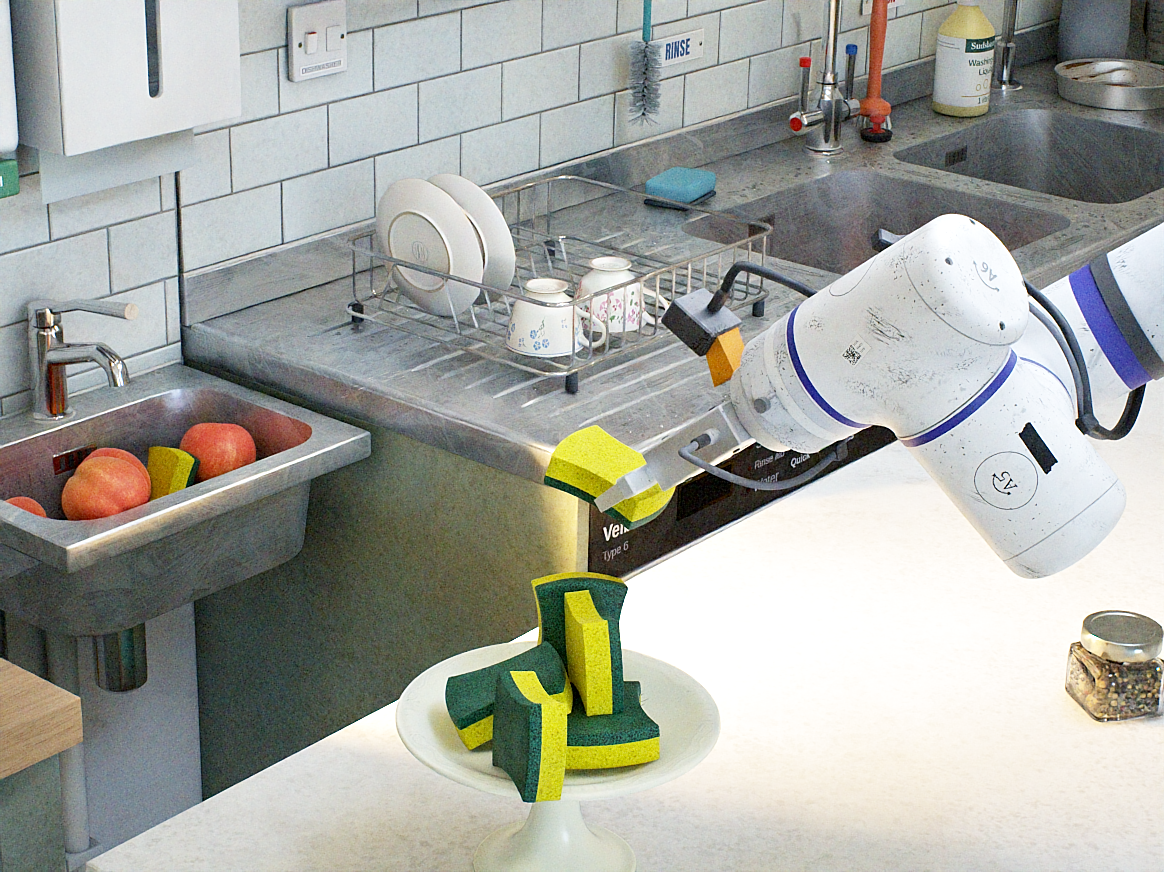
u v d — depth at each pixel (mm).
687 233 3148
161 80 2430
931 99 3806
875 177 3391
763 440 1692
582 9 3111
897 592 2248
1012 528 1625
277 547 2513
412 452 2520
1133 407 1777
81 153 2373
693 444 1667
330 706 2733
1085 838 1843
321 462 2480
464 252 2591
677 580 2262
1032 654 2134
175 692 2870
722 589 2246
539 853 1756
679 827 1844
